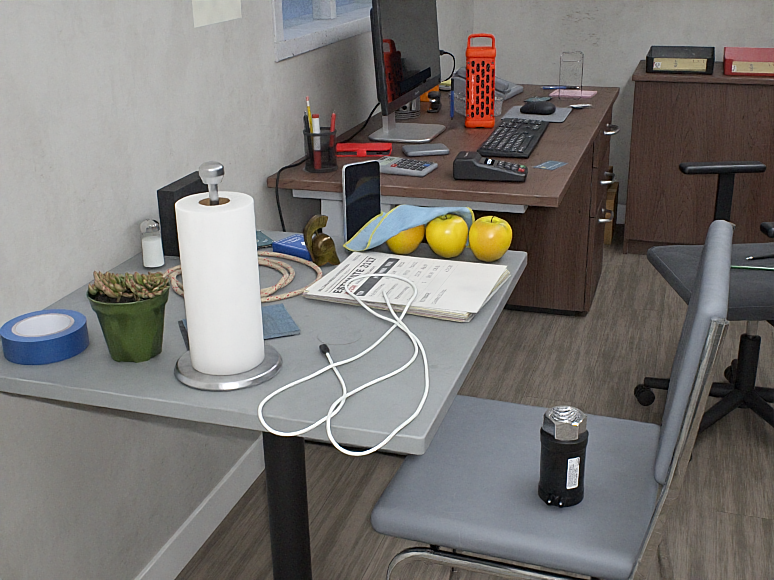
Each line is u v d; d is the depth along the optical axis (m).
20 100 1.445
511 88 3.272
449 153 2.479
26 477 1.543
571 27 4.107
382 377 1.258
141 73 1.753
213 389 1.235
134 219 1.776
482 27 4.225
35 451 1.559
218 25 2.013
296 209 2.510
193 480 2.098
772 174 3.632
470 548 1.357
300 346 1.365
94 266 1.669
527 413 1.660
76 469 1.673
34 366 1.320
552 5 4.100
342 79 2.743
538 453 1.535
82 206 1.619
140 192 1.787
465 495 1.427
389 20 2.413
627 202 3.843
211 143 2.033
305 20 2.803
